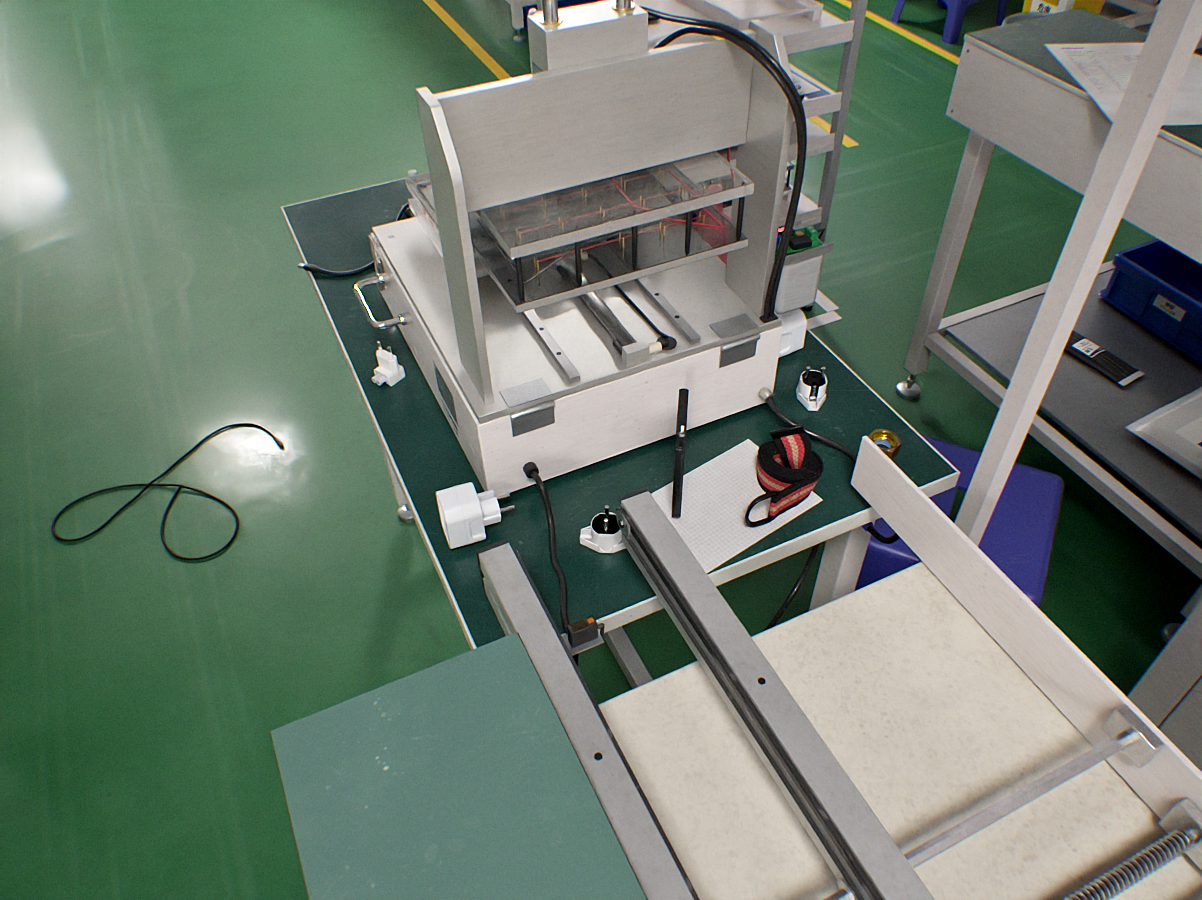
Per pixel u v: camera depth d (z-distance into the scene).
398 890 0.596
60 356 2.444
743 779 0.786
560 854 0.611
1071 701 0.804
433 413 1.150
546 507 1.000
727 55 0.885
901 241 2.788
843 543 1.182
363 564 1.925
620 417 1.039
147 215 2.965
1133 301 2.126
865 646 0.879
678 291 1.096
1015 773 0.786
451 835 0.621
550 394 0.963
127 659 1.767
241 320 2.548
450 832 0.623
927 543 0.926
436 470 1.078
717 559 0.976
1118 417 1.906
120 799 1.567
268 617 1.832
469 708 0.690
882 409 1.143
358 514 2.025
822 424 1.125
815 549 1.239
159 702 1.699
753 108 0.930
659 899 0.610
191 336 2.499
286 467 2.133
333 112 3.494
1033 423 1.915
